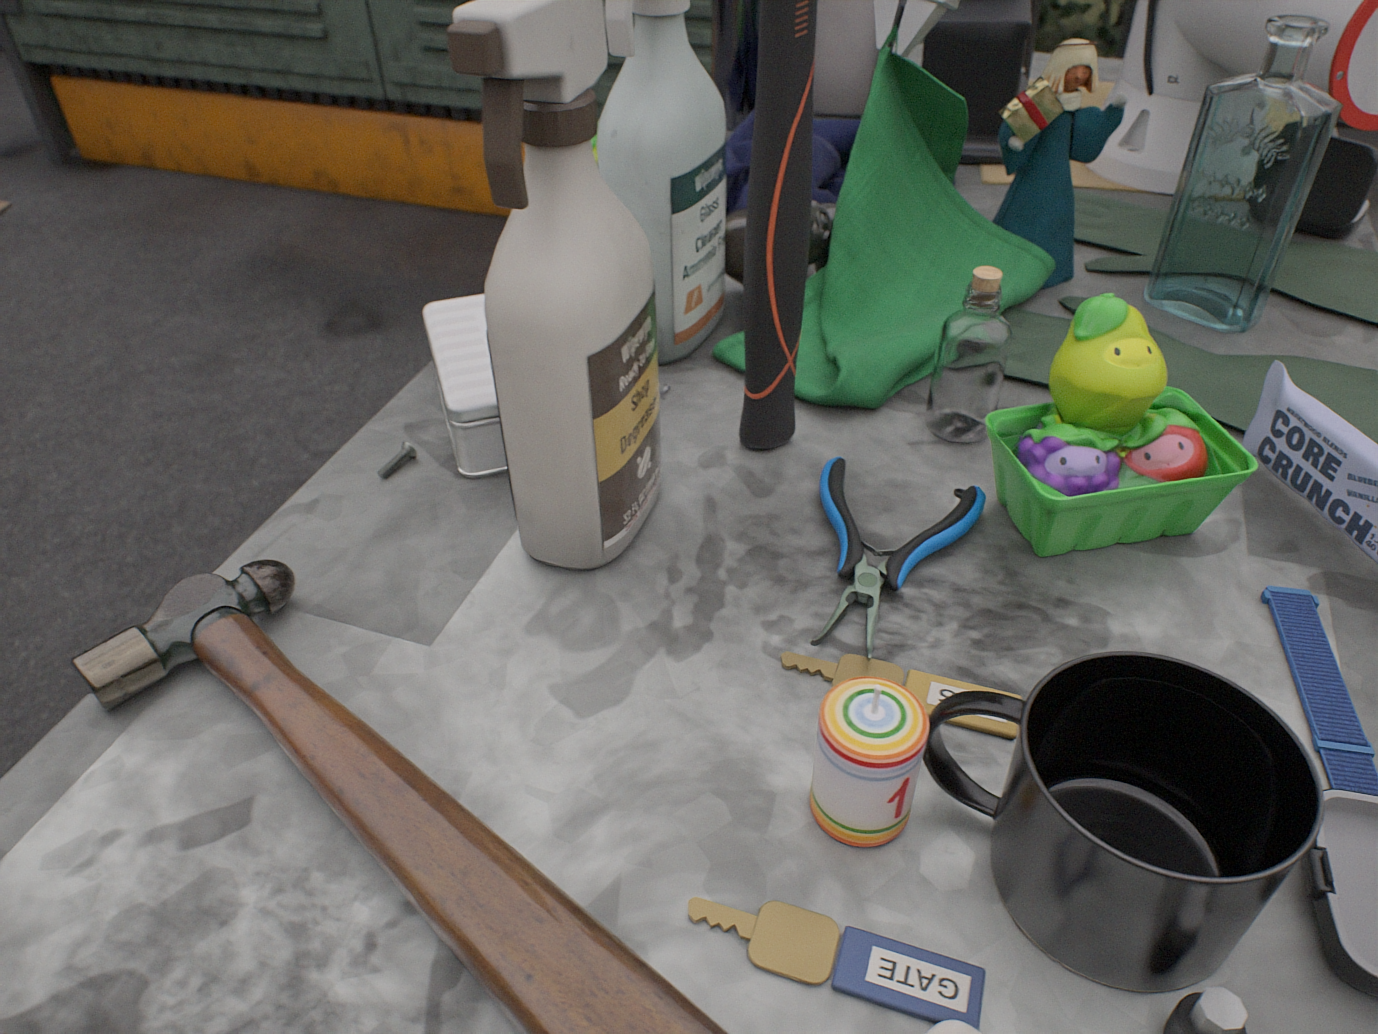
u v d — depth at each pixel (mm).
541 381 444
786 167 489
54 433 2149
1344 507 511
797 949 362
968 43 883
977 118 920
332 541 542
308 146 3037
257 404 2220
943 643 478
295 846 401
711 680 463
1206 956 336
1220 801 378
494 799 416
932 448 596
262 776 427
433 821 377
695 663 471
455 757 432
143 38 2932
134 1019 350
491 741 438
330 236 2878
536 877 360
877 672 460
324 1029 347
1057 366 509
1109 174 891
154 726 448
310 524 553
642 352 481
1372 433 586
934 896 380
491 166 383
